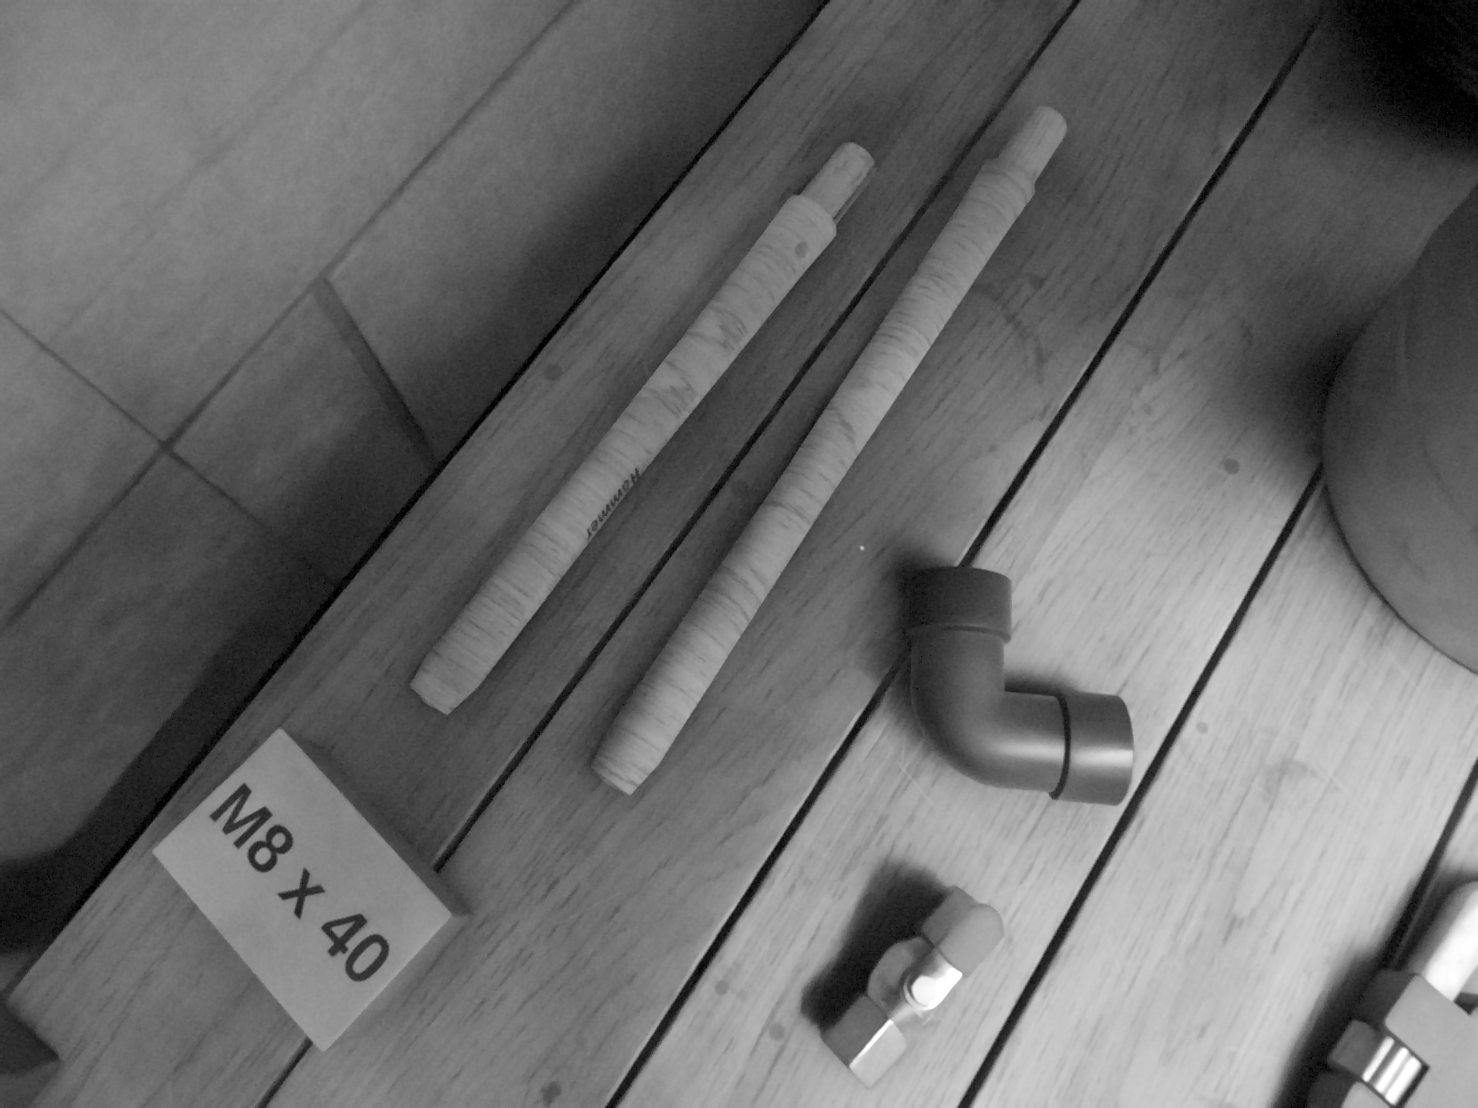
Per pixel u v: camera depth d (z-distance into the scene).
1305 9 0.675
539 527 0.547
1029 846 0.520
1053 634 0.552
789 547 0.546
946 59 0.665
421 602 0.561
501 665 0.550
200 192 0.434
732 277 0.591
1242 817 0.523
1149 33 0.670
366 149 0.505
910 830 0.523
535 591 0.539
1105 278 0.616
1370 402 0.522
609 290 0.617
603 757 0.513
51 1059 0.489
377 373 0.632
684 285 0.618
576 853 0.521
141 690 0.602
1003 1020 0.496
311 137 0.470
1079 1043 0.493
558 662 0.550
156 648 0.592
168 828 0.526
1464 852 0.517
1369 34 0.668
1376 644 0.549
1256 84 0.657
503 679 0.548
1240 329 0.606
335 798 0.481
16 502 0.443
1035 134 0.615
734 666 0.549
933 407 0.592
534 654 0.552
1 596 0.466
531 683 0.547
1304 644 0.549
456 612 0.559
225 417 0.530
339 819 0.478
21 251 0.379
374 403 0.642
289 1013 0.454
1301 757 0.532
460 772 0.533
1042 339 0.605
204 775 0.534
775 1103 0.486
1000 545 0.567
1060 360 0.601
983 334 0.606
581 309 0.613
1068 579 0.561
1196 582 0.560
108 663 0.562
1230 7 0.676
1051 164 0.641
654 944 0.508
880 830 0.523
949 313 0.589
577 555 0.554
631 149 0.739
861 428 0.563
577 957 0.506
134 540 0.524
